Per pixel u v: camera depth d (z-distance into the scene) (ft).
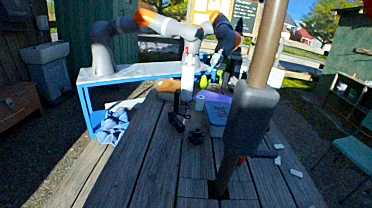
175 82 3.176
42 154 3.897
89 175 2.370
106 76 3.953
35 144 4.154
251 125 0.900
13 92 4.027
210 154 1.817
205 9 9.235
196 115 2.557
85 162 2.569
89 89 8.204
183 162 1.671
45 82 5.658
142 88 9.021
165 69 4.969
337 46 9.118
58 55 5.888
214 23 3.638
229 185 1.455
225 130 1.094
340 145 3.659
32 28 5.358
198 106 2.651
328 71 10.105
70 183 2.130
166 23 3.099
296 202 1.276
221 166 1.214
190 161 1.693
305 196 1.327
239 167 1.671
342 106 8.612
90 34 3.416
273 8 0.642
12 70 4.797
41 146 4.152
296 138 6.138
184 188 1.388
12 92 4.018
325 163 4.815
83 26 6.744
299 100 10.045
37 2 5.293
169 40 11.090
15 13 4.162
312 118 7.813
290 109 8.636
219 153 1.845
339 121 7.911
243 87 0.851
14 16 4.170
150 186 1.364
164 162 1.641
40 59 5.036
